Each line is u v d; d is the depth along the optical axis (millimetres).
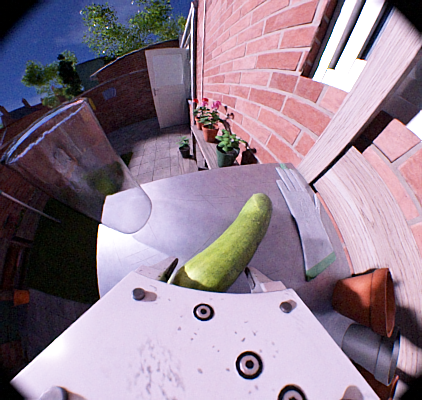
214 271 67
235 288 95
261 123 328
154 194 149
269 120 283
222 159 490
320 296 76
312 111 134
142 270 51
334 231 134
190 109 1664
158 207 139
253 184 173
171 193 152
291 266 107
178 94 1611
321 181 169
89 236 765
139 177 1291
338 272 91
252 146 438
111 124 2325
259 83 225
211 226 131
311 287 87
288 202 154
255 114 332
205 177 172
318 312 63
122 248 104
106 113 1874
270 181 181
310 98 118
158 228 124
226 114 548
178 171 1373
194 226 130
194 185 162
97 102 1354
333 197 145
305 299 79
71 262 521
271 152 342
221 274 67
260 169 196
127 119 2531
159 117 1935
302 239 122
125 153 1538
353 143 79
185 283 62
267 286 51
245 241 85
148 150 1648
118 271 88
